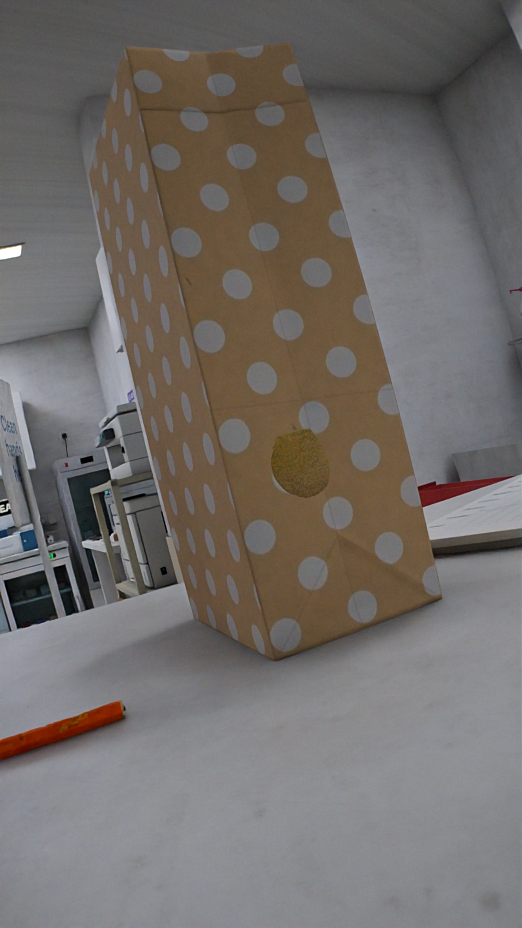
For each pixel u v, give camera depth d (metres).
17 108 2.178
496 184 2.719
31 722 0.281
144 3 1.784
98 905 0.131
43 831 0.172
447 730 0.184
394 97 2.783
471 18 2.206
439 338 2.747
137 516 2.698
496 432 2.824
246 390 0.304
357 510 0.321
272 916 0.117
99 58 2.027
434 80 2.719
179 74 0.306
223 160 0.313
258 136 0.319
